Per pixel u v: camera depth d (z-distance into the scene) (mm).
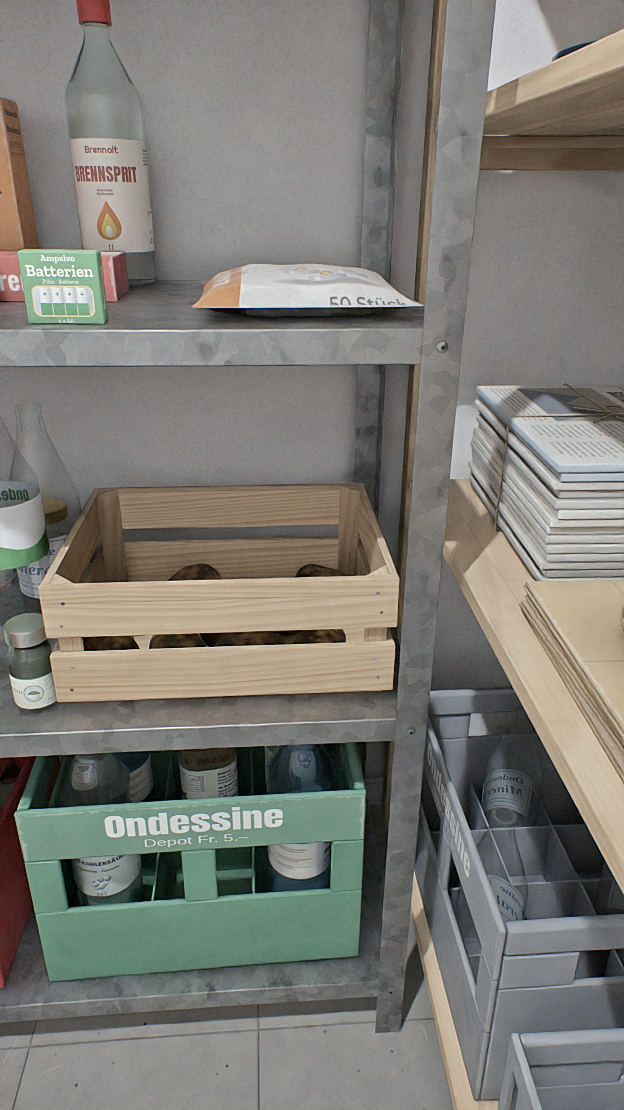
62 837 847
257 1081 943
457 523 893
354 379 1032
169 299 762
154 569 1023
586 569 721
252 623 756
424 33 865
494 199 945
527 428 770
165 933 929
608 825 464
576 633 608
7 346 588
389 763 1254
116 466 1063
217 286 638
